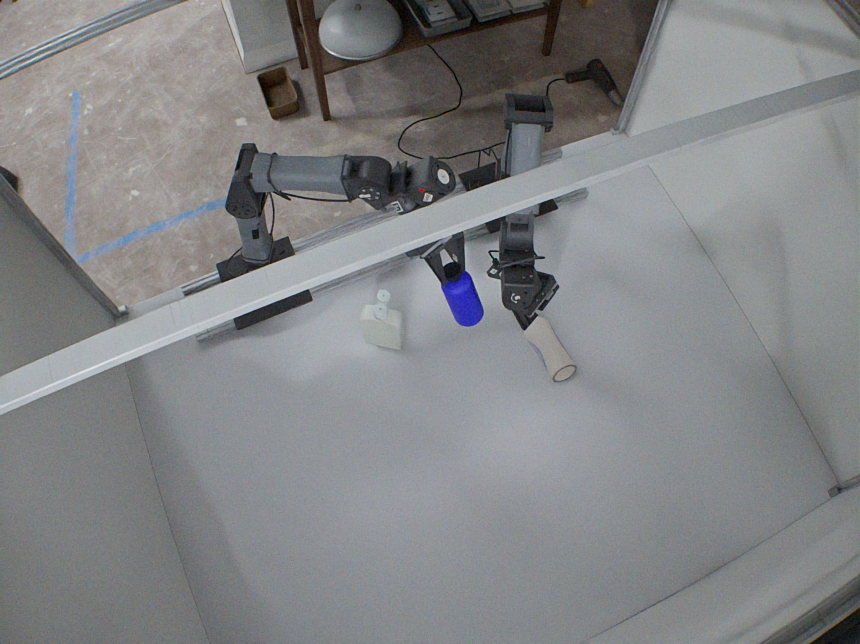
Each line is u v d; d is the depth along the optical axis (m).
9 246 1.033
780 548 1.147
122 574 1.009
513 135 1.236
